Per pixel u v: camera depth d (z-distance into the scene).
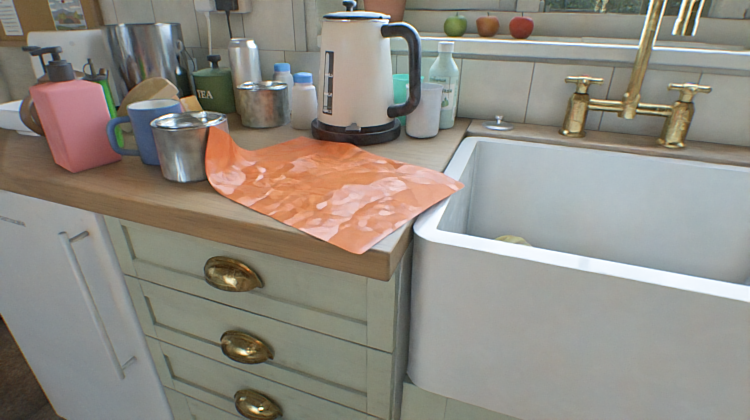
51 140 0.617
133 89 0.822
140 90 0.812
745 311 0.368
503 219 0.861
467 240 0.460
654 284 0.388
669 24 0.917
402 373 0.628
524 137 0.803
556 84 0.832
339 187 0.565
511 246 0.449
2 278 0.890
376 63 0.703
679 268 0.771
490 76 0.872
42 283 0.824
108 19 1.192
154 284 0.668
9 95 1.518
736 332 0.379
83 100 0.594
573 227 0.814
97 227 0.657
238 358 0.624
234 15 1.026
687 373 0.417
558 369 0.476
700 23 0.895
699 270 0.759
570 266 0.414
